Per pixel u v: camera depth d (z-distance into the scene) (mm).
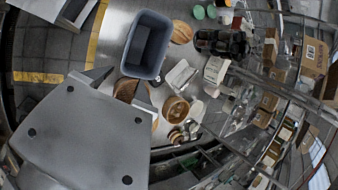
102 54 404
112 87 473
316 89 617
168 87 621
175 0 456
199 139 2650
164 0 433
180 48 570
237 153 652
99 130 70
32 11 189
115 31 395
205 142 2899
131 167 62
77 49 907
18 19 365
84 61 988
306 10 1612
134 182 55
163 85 601
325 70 255
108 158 59
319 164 823
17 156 540
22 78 615
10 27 351
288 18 2928
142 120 99
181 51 580
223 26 665
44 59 734
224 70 632
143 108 118
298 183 1294
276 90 493
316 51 296
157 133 705
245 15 1986
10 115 553
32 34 557
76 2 570
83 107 75
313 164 1081
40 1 193
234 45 402
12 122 587
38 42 634
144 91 153
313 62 329
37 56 674
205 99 823
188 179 1646
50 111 55
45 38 669
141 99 134
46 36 668
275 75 955
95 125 71
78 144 54
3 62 381
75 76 97
